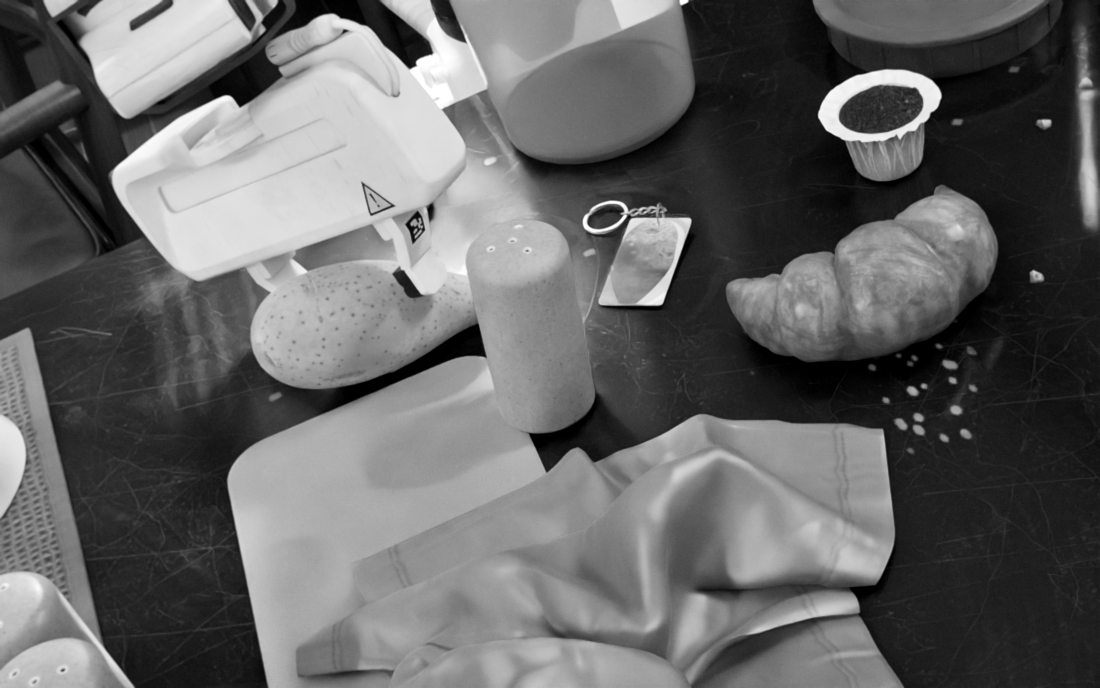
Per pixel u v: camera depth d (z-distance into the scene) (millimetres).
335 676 632
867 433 671
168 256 792
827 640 586
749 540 618
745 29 942
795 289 684
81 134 1696
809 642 588
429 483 706
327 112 676
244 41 640
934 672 577
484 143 913
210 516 728
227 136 705
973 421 665
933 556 617
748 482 616
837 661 575
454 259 835
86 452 784
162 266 893
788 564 610
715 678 593
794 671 578
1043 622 583
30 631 563
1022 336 696
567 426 713
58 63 1643
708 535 619
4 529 749
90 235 1835
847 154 826
